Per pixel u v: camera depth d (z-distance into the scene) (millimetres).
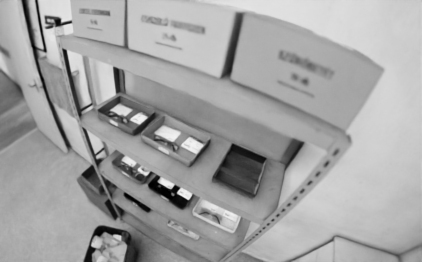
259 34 343
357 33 444
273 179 735
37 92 1485
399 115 492
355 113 329
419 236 669
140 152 721
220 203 628
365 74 284
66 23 713
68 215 1475
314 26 495
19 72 1511
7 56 2359
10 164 1640
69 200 1597
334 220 887
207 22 368
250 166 735
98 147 1646
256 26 337
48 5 926
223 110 815
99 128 773
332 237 973
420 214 611
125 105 931
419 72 396
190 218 933
